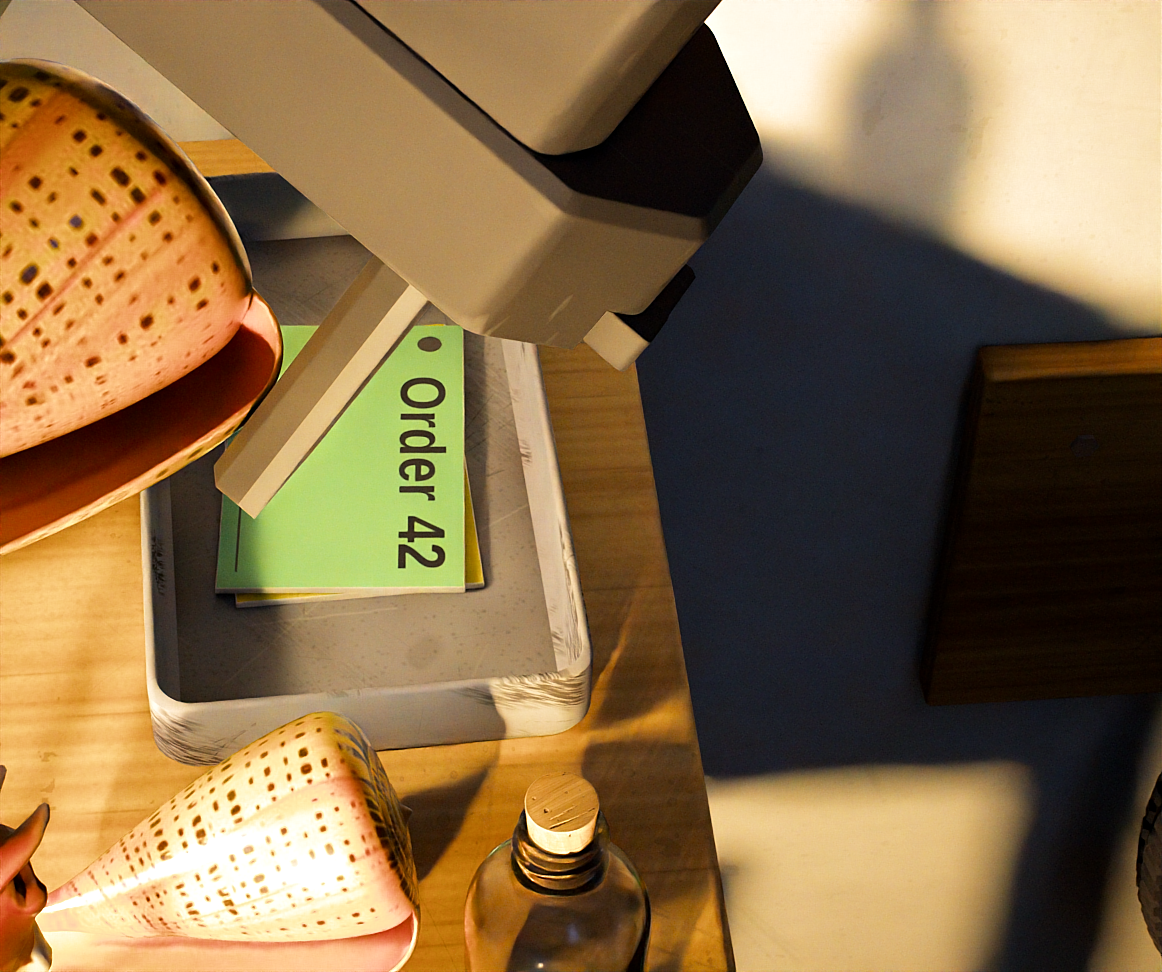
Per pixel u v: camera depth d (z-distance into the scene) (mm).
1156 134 907
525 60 312
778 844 1172
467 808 677
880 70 876
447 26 313
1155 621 1060
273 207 810
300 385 362
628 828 674
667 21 306
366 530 729
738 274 933
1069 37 874
